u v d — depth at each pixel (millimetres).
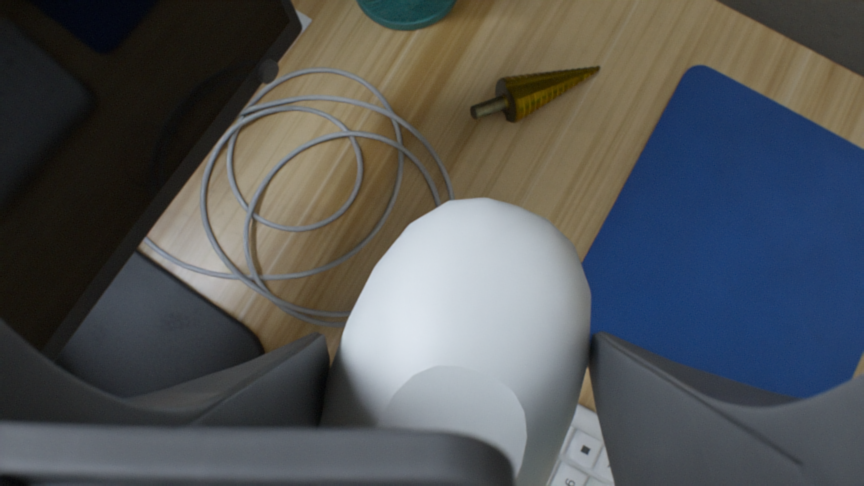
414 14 480
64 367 427
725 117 458
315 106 471
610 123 464
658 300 435
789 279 436
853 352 425
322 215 455
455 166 460
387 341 141
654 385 111
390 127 467
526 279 142
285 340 439
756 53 472
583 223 450
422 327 139
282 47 353
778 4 1065
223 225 455
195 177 463
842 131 459
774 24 1110
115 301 435
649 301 435
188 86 303
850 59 1084
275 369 119
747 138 455
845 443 60
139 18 254
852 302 432
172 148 318
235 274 442
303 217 455
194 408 88
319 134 467
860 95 464
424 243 147
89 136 266
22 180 247
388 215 452
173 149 320
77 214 285
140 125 290
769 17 1102
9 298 275
